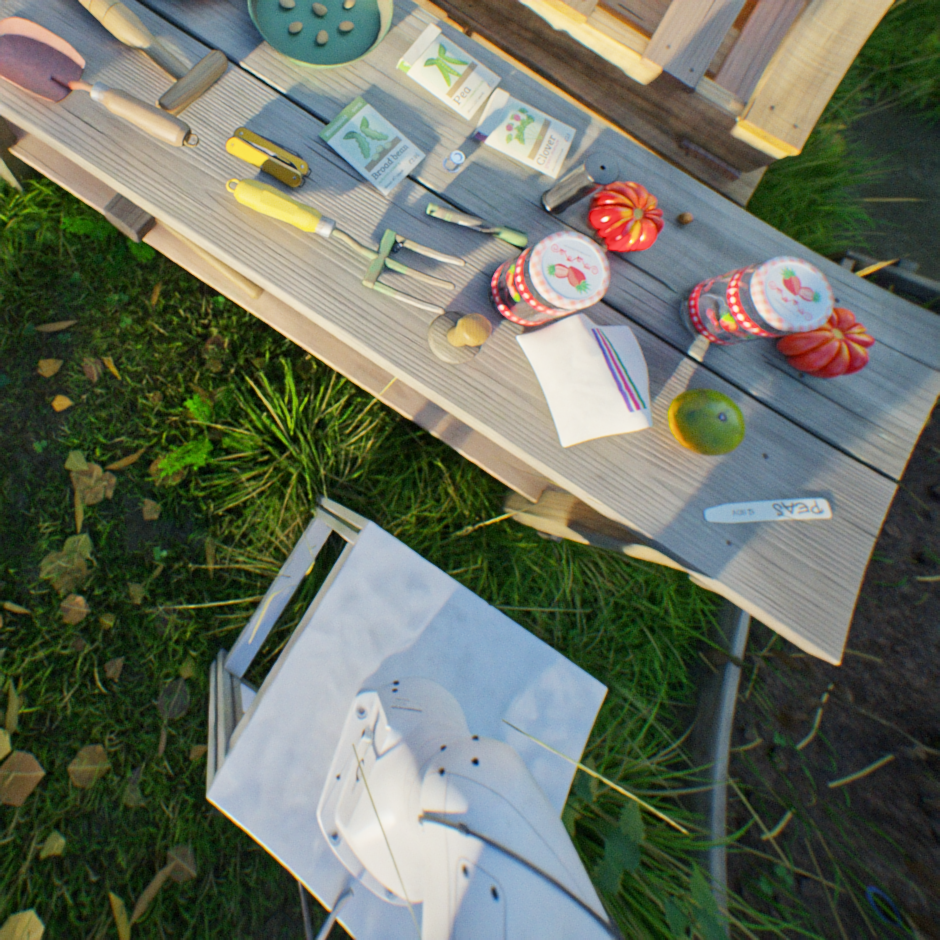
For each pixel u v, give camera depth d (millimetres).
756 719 1338
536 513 1228
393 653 918
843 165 1707
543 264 725
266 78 897
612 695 1373
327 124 899
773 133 918
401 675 913
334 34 920
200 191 850
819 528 828
